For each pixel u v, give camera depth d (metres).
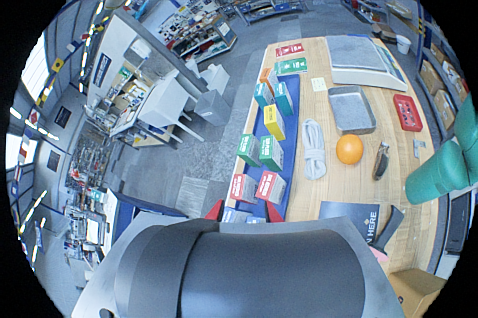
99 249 1.369
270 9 2.724
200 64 3.480
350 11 1.798
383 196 0.269
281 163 0.427
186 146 2.258
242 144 0.413
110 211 0.932
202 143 2.094
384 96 0.335
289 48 0.637
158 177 2.367
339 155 0.328
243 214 0.381
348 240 0.054
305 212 0.365
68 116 5.839
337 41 0.402
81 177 4.593
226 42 2.739
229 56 2.872
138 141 2.984
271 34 2.554
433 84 0.454
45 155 4.019
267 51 0.719
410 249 0.160
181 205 1.863
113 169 4.302
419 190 0.164
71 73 4.309
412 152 0.243
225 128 1.983
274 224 0.071
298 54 0.597
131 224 0.062
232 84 2.323
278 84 0.436
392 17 0.753
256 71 2.179
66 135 5.943
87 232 0.785
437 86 0.410
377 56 0.295
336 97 0.429
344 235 0.057
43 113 2.892
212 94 1.852
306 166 0.389
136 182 2.788
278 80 0.582
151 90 1.836
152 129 2.172
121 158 4.050
